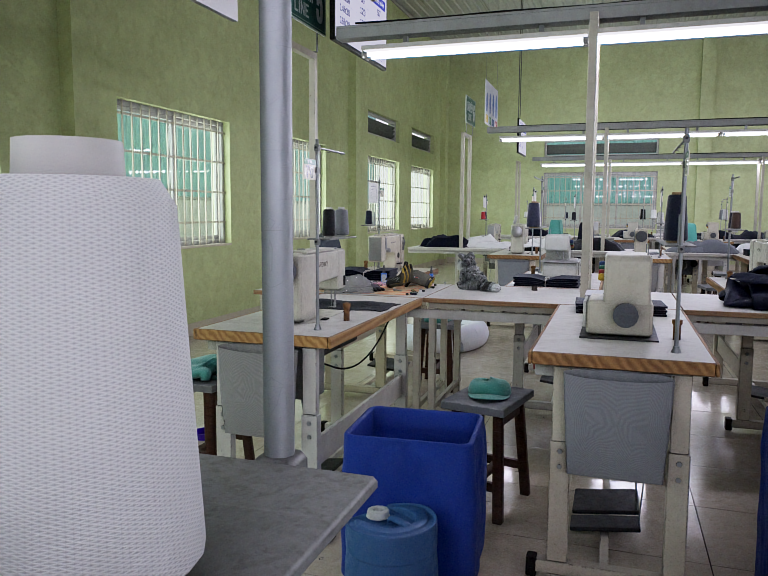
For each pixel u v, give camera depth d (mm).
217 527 217
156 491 161
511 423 3927
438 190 15552
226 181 7193
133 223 156
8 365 147
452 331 4704
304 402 2487
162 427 163
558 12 3515
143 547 159
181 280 176
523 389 2902
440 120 15483
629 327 2409
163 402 164
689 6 3325
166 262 166
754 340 6545
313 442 2487
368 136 11080
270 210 268
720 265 10869
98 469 152
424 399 3764
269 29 261
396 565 1814
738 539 2545
